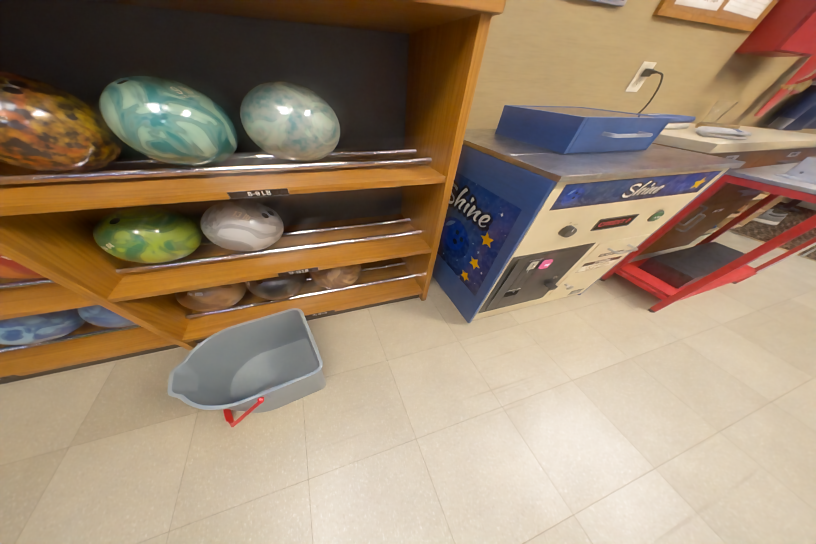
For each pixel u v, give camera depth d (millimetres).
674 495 674
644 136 641
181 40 551
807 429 822
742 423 829
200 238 767
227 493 640
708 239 1476
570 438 773
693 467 726
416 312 1162
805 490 694
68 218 621
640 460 734
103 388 834
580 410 841
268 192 563
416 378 907
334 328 1070
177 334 885
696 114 1249
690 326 1163
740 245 1809
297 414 795
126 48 536
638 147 722
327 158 776
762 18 932
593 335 1097
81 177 515
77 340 882
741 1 857
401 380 898
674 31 886
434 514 625
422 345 1020
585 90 963
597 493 671
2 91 401
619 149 705
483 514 629
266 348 950
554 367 965
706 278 1005
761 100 1312
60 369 860
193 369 714
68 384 839
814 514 655
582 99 989
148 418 769
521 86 876
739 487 694
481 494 659
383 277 1228
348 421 785
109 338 894
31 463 672
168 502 623
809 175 788
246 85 641
